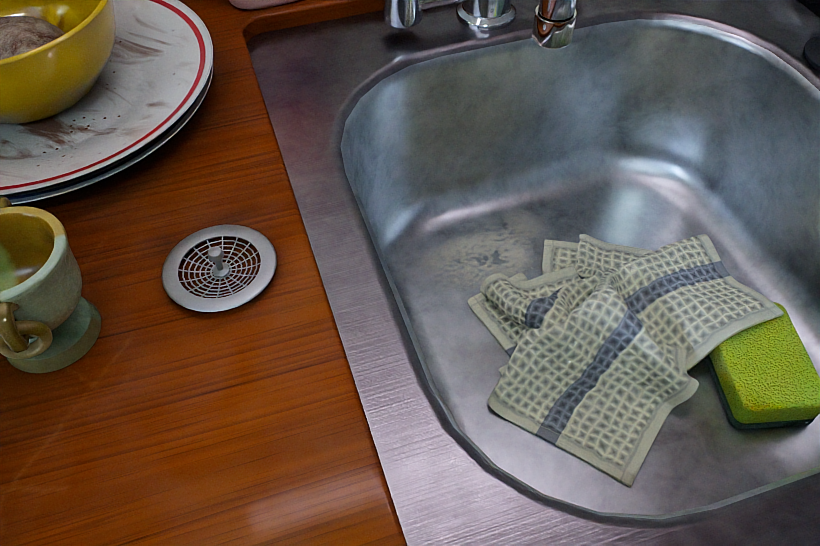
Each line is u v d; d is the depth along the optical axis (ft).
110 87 1.705
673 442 1.788
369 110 1.879
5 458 1.164
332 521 1.092
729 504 1.166
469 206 2.293
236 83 1.786
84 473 1.146
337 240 1.519
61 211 1.514
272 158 1.610
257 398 1.227
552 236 2.226
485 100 2.089
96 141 1.557
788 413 1.753
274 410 1.212
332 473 1.140
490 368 1.930
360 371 1.315
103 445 1.176
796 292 2.014
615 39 2.078
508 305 1.936
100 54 1.562
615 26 2.055
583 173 2.368
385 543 1.070
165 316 1.339
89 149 1.529
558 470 1.746
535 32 1.392
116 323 1.330
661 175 2.351
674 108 2.219
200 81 1.633
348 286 1.440
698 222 2.250
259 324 1.324
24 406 1.224
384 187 2.095
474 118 2.122
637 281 1.992
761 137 2.043
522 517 1.142
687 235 2.220
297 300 1.358
